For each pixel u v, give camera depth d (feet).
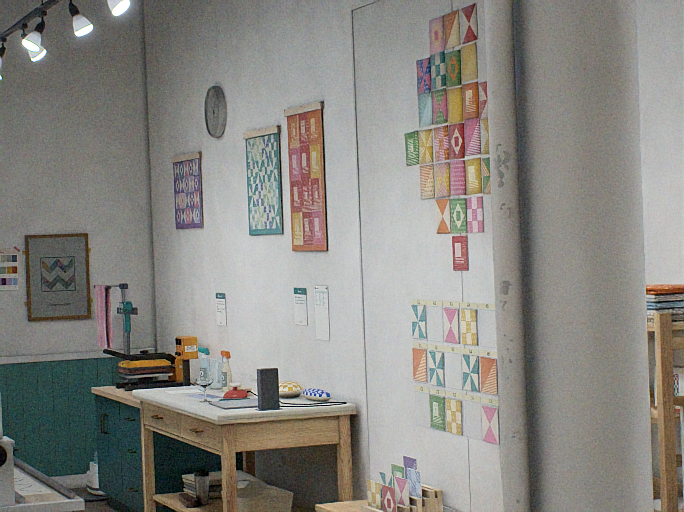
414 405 27.065
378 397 28.458
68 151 41.547
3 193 40.993
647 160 20.608
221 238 36.913
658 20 20.255
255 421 28.941
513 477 4.870
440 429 26.107
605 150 4.807
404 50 26.860
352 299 29.851
